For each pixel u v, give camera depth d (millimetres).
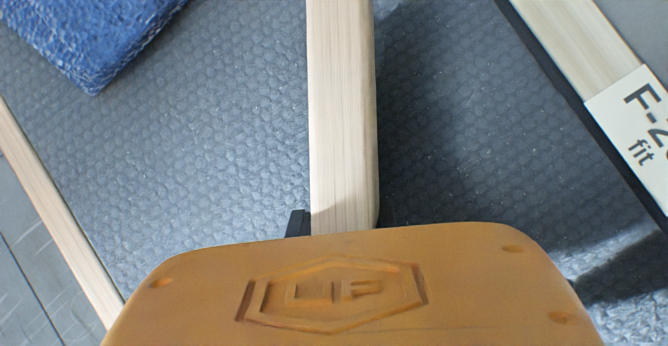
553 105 267
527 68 270
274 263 155
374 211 220
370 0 235
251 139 288
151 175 294
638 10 252
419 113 276
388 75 280
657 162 240
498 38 273
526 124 268
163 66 298
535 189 265
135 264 291
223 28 295
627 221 258
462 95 274
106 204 296
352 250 158
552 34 251
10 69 311
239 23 294
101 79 296
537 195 265
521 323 115
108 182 297
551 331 113
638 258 256
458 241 157
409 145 275
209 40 295
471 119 272
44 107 306
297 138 284
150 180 294
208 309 134
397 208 274
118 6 282
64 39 281
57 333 1261
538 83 269
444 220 270
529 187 266
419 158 274
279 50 289
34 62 309
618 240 258
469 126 272
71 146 302
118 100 300
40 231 1284
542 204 264
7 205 1302
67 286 1263
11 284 1284
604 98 245
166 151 294
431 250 153
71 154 302
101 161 299
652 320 253
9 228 1296
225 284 147
